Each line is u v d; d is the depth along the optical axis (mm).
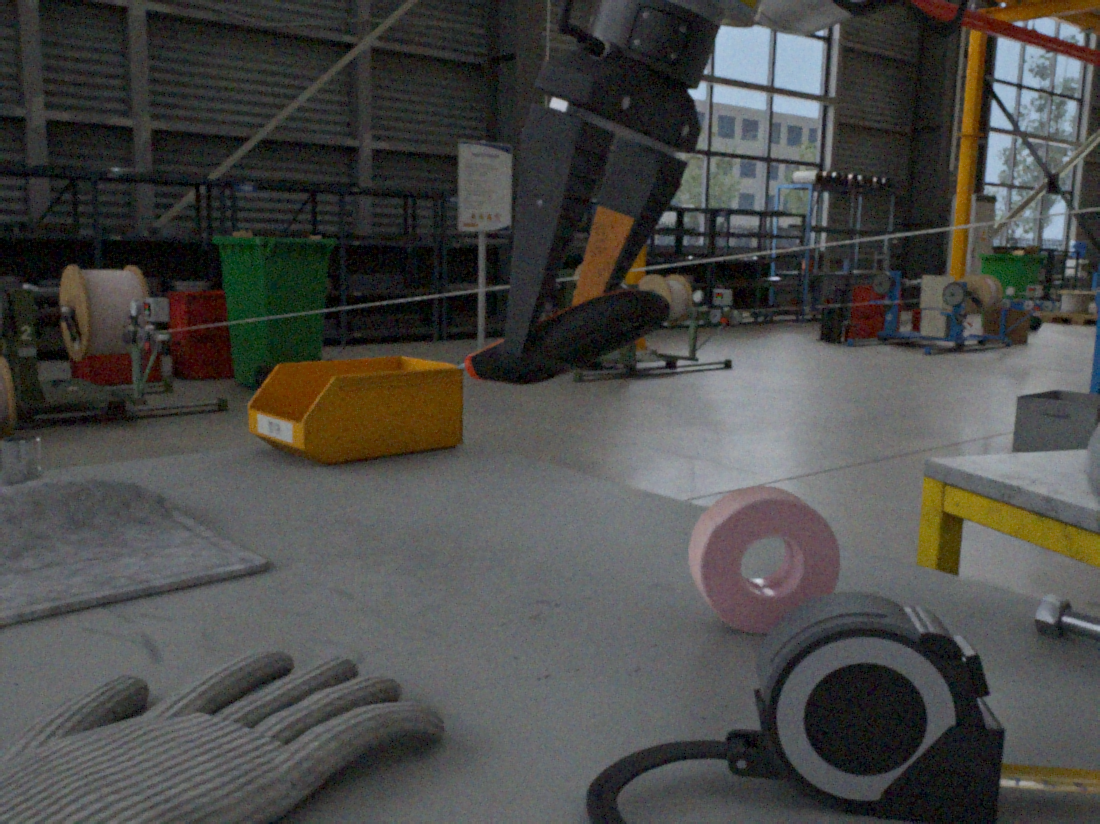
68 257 8547
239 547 598
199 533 625
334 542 628
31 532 587
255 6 10115
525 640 479
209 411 5812
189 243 9176
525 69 11351
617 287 567
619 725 396
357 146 10821
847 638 327
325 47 10621
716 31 493
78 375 6817
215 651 458
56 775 315
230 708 372
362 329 9828
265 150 10386
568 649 469
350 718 357
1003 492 810
